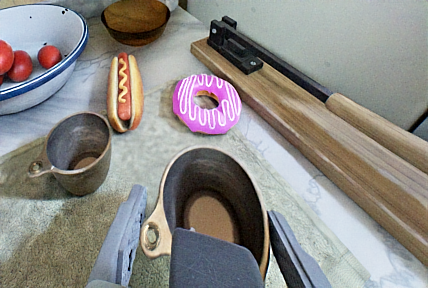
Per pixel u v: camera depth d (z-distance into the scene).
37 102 0.422
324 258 0.280
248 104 0.418
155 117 0.401
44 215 0.301
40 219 0.299
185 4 0.848
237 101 0.385
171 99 0.430
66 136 0.334
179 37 0.585
